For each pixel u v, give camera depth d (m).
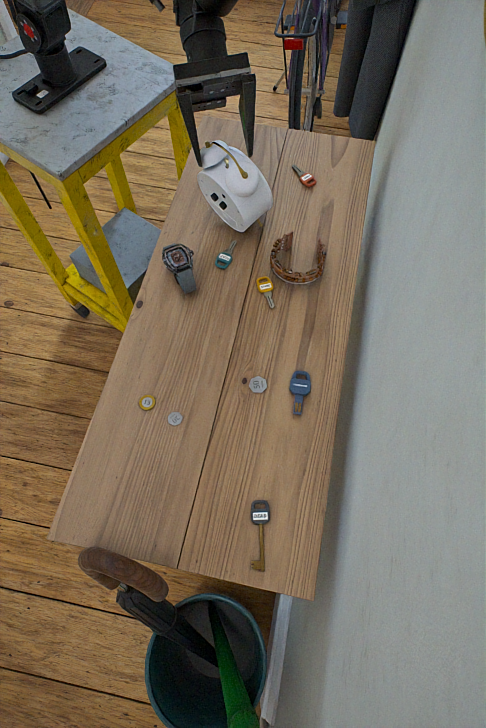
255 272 0.754
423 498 0.336
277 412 0.653
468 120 0.412
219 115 2.087
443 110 0.514
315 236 0.786
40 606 1.260
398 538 0.376
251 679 0.918
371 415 0.572
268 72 2.212
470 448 0.274
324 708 0.534
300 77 1.567
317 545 0.579
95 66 0.928
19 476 1.405
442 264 0.400
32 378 1.541
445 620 0.266
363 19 1.072
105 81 0.925
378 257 0.764
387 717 0.330
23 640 1.228
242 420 0.647
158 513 0.594
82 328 1.623
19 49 0.963
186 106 0.620
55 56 0.856
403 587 0.344
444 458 0.310
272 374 0.677
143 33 2.328
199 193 0.826
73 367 1.559
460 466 0.283
